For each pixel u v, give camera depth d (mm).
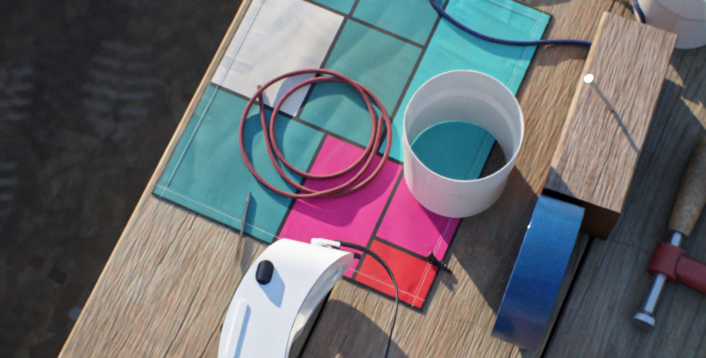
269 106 1258
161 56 2191
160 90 2174
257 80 1266
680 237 1203
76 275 2083
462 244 1219
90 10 2215
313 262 1138
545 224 1105
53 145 2146
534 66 1270
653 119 1254
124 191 2123
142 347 1193
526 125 1253
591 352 1189
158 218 1228
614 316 1199
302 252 1144
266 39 1279
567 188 1155
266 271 1129
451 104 1217
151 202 1233
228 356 1112
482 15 1285
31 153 2142
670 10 1215
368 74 1267
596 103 1178
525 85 1265
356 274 1210
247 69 1270
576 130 1171
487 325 1197
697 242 1219
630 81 1184
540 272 1092
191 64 2187
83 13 2214
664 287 1206
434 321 1198
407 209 1228
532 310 1098
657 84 1183
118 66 2186
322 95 1261
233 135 1250
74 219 2110
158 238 1222
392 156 1243
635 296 1204
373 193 1233
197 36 2201
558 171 1160
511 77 1266
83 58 2190
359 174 1234
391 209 1228
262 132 1251
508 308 1103
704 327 1195
